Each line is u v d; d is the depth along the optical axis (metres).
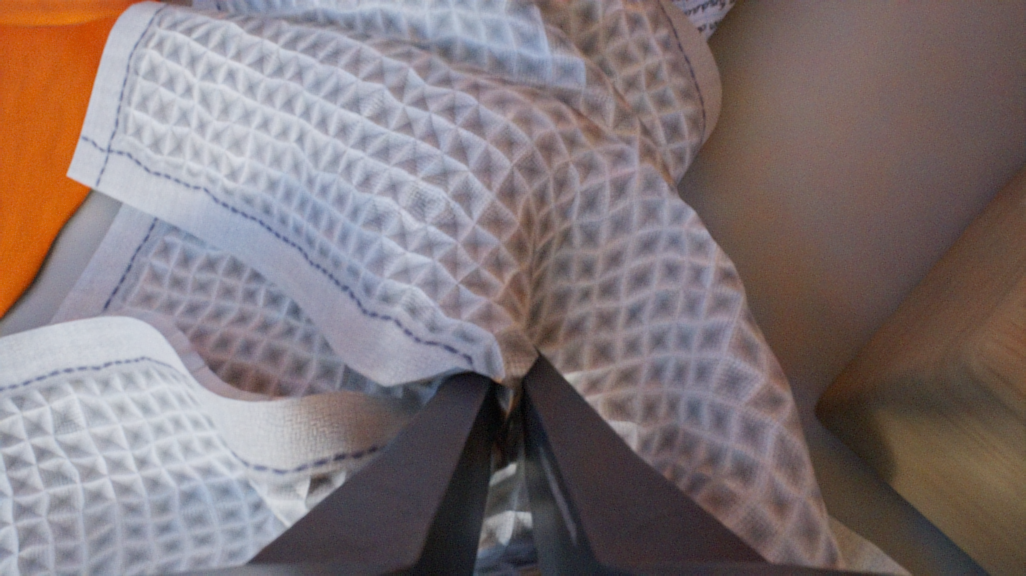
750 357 0.114
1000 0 0.181
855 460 0.151
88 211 0.169
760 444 0.107
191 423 0.139
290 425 0.100
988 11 0.181
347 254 0.126
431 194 0.119
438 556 0.081
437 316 0.111
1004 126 0.172
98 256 0.158
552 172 0.125
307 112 0.137
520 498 0.120
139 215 0.162
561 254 0.132
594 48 0.149
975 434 0.105
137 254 0.158
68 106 0.174
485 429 0.109
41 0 0.171
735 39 0.179
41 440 0.142
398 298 0.115
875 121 0.173
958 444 0.111
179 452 0.143
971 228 0.152
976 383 0.096
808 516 0.103
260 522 0.139
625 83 0.150
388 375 0.109
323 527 0.076
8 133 0.172
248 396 0.100
